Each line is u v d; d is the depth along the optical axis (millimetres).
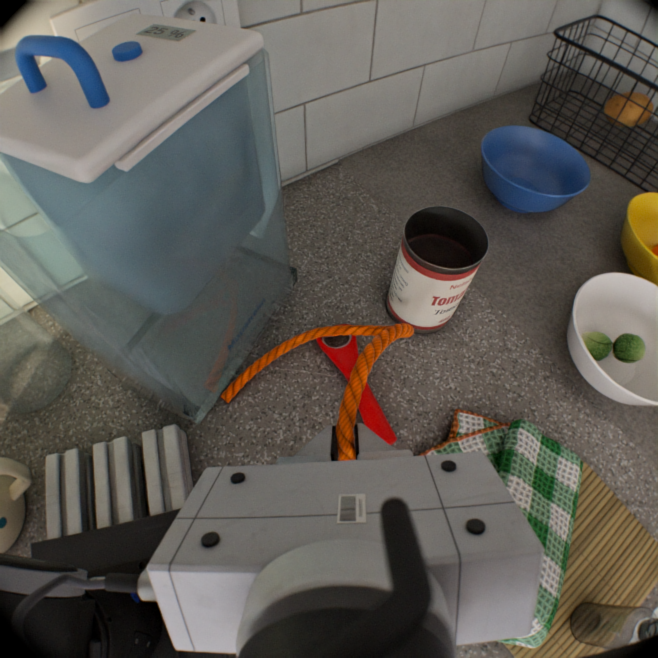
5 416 348
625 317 405
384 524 59
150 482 299
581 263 473
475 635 116
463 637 116
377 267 457
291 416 363
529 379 390
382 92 508
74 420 351
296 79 419
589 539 309
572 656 262
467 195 526
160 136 175
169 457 310
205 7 307
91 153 148
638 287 385
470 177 546
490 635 116
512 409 373
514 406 375
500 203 521
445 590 112
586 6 611
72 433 345
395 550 51
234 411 363
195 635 118
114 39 203
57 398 361
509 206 513
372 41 437
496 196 492
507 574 110
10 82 256
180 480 301
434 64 523
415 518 128
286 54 389
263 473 162
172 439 317
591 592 287
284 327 411
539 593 251
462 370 393
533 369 396
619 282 388
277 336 405
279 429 356
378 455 181
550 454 322
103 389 368
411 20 444
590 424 367
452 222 367
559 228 502
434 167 554
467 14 484
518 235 492
